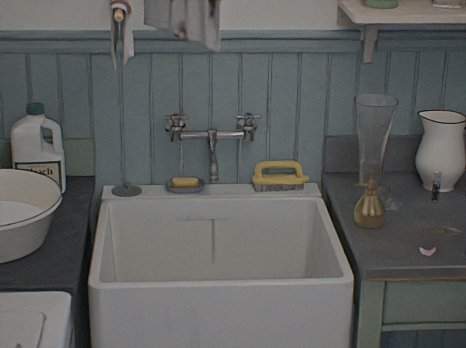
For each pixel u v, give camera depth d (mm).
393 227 2310
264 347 2168
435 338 2909
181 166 2630
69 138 2563
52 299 1953
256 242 2597
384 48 2527
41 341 1801
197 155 2620
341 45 2514
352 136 2612
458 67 2574
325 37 2491
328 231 2367
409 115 2618
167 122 2570
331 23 2501
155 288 2088
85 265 2493
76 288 2048
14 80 2501
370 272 2111
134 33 2450
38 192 2293
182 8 2145
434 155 2474
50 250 2165
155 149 2604
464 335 2912
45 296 1964
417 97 2599
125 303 2098
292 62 2535
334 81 2564
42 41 2453
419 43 2527
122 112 2559
